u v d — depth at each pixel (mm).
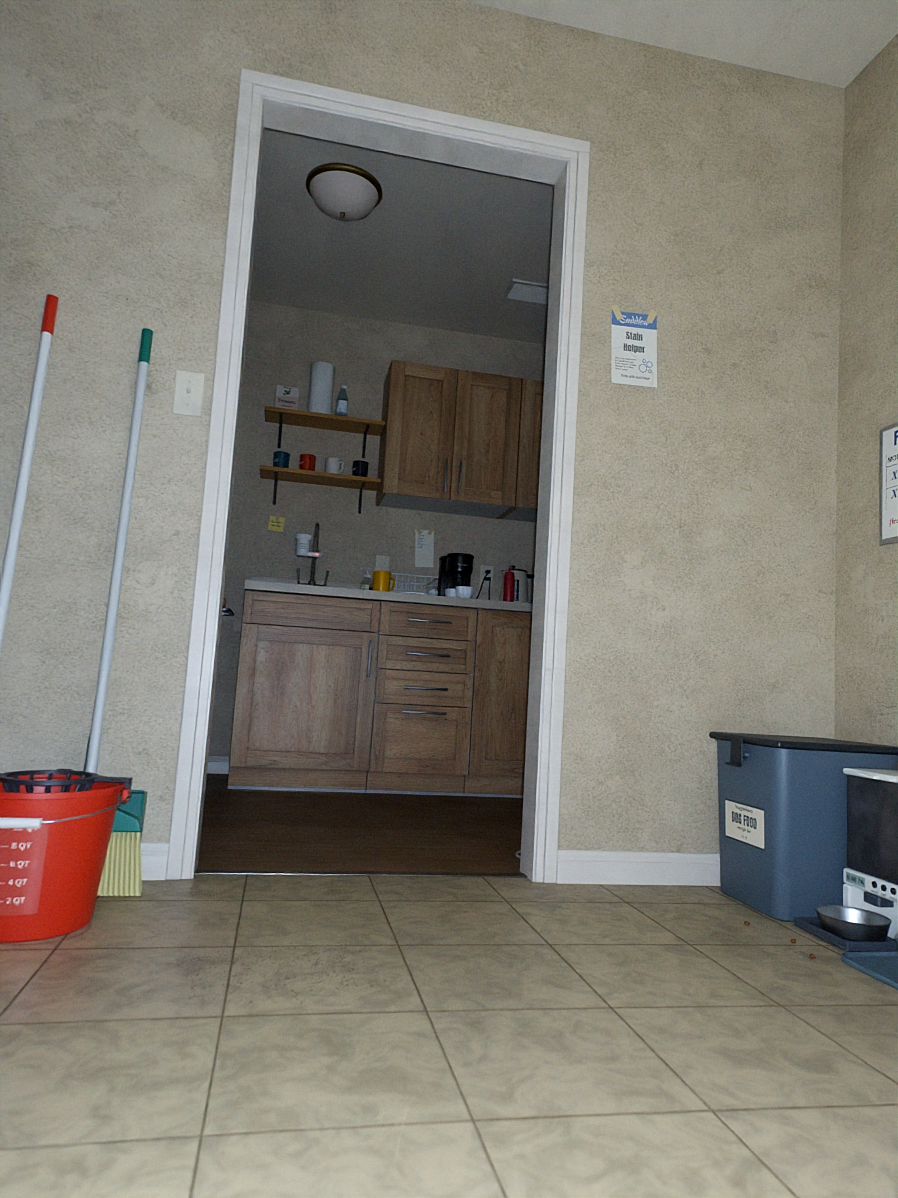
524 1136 911
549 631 2163
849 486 2343
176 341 2038
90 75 2056
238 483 4071
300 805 3098
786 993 1414
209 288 2068
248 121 2114
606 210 2325
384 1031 1155
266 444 4119
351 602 3552
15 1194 769
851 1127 982
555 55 2336
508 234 3424
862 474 2295
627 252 2327
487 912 1788
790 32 2338
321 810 3010
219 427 2025
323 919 1664
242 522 4057
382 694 3542
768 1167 886
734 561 2306
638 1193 823
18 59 2023
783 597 2328
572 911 1840
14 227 1983
